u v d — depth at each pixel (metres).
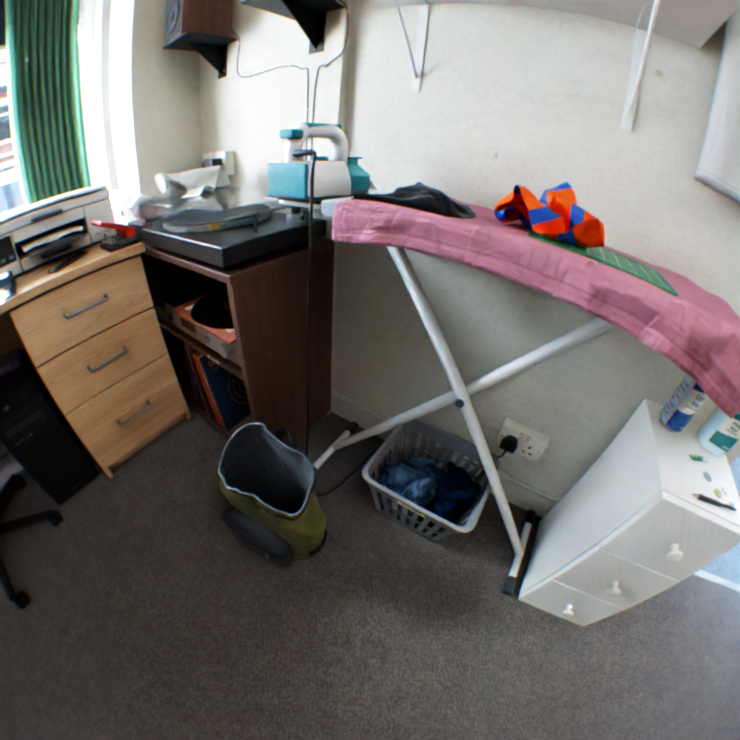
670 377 0.548
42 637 0.436
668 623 0.580
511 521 0.784
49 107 0.575
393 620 0.702
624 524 0.451
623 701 0.427
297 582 0.767
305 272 0.794
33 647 0.399
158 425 1.032
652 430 0.495
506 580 0.774
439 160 0.624
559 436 0.801
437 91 0.534
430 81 0.528
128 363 0.847
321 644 0.638
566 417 0.762
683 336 0.260
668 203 0.402
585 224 0.345
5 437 0.562
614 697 0.447
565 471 0.840
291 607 0.708
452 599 0.750
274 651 0.608
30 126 0.553
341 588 0.766
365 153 0.704
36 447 0.662
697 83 0.238
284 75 0.647
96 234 0.739
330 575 0.793
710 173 0.286
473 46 0.437
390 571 0.815
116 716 0.360
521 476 0.947
